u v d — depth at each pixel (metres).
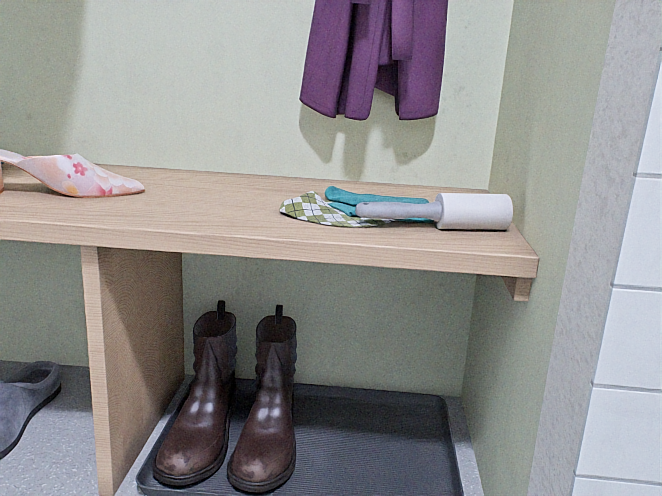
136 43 1.122
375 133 1.140
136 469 1.028
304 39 1.099
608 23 0.606
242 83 1.130
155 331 1.097
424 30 1.009
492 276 1.060
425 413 1.220
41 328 1.315
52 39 1.131
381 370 1.289
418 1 0.989
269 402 1.073
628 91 0.545
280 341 1.198
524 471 0.785
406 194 1.080
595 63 0.633
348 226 0.858
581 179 0.647
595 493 0.611
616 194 0.553
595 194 0.604
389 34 1.011
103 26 1.117
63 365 1.336
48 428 1.123
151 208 0.902
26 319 1.311
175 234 0.802
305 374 1.305
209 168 1.183
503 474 0.892
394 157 1.152
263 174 1.179
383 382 1.298
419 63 1.027
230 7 1.092
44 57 1.142
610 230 0.560
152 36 1.116
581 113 0.663
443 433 1.154
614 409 0.581
